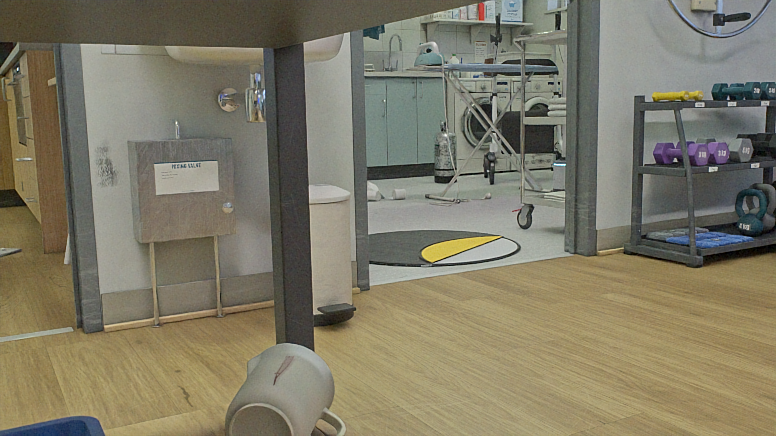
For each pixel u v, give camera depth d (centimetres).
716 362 170.6
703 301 223.5
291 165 92.4
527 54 686.1
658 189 310.0
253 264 225.6
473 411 145.9
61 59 196.1
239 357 181.0
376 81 618.2
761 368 166.2
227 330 203.7
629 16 290.8
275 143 91.9
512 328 200.2
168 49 184.0
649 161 305.4
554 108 340.2
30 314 224.5
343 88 233.8
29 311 228.0
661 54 301.9
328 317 206.4
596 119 287.5
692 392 153.2
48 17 57.5
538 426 138.4
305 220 94.1
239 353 184.0
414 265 280.7
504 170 679.9
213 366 174.9
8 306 234.5
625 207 301.6
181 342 193.9
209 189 205.0
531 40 342.7
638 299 227.3
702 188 323.6
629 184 301.2
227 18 60.3
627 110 296.0
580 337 191.2
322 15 59.7
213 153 204.5
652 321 204.0
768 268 266.1
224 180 206.9
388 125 628.5
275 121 91.2
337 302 207.8
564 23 695.6
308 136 229.7
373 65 626.3
